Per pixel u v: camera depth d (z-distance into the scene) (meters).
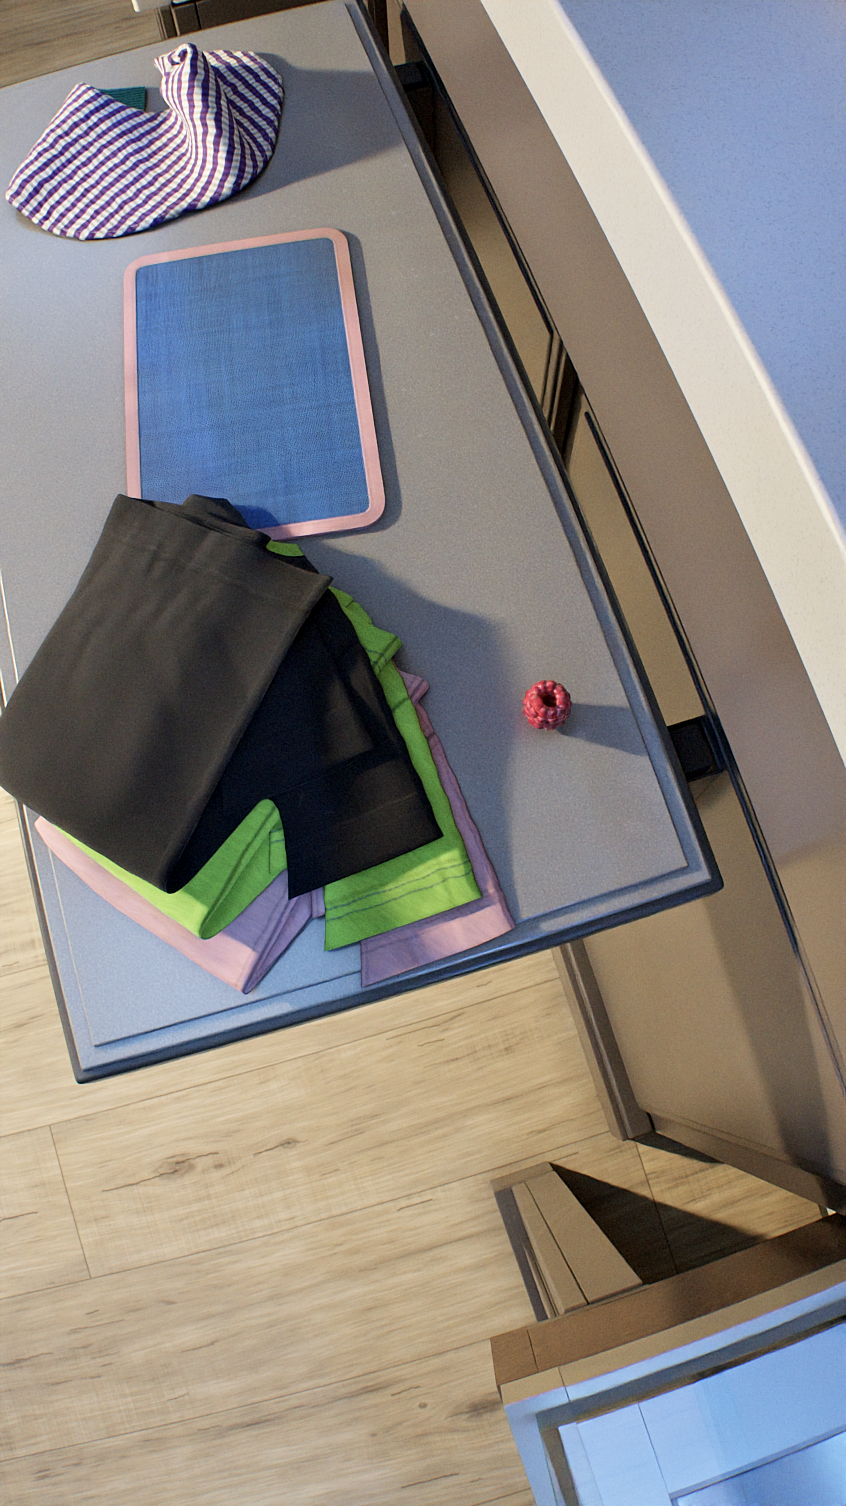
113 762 0.442
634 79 0.289
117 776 0.439
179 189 0.563
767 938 0.504
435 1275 1.117
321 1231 1.130
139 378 0.526
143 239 0.558
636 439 0.430
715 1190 1.146
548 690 0.456
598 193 0.321
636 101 0.286
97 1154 1.149
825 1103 0.478
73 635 0.474
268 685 0.453
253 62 0.594
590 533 0.508
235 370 0.527
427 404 0.524
